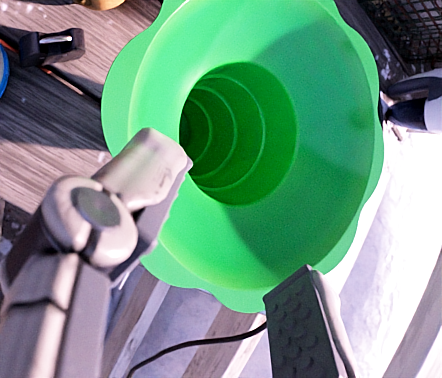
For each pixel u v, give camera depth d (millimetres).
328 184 192
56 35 176
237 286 149
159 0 246
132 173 52
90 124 228
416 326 311
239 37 155
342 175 191
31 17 193
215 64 158
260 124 209
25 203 212
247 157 216
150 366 896
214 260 151
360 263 883
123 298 1050
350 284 874
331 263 178
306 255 176
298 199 190
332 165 192
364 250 886
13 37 189
